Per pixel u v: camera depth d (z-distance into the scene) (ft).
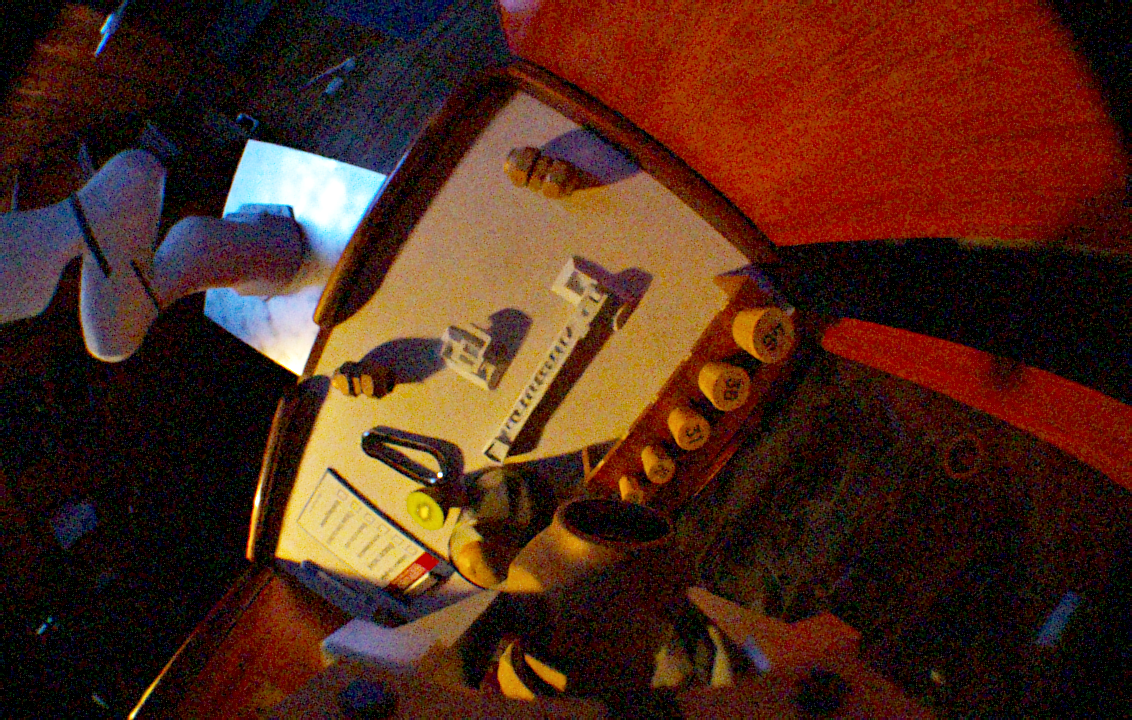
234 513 4.938
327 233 1.635
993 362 0.344
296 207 1.591
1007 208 0.192
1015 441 0.333
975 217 0.272
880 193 0.459
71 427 1.011
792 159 0.602
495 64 0.879
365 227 0.999
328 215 1.612
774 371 1.095
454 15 3.165
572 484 1.314
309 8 2.878
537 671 0.200
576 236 1.114
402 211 1.086
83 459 1.192
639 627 0.170
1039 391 0.211
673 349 1.199
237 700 0.623
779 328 0.822
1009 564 0.394
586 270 1.124
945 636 0.419
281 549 1.446
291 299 1.712
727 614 0.185
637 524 0.260
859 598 1.008
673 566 0.201
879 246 1.159
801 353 1.053
